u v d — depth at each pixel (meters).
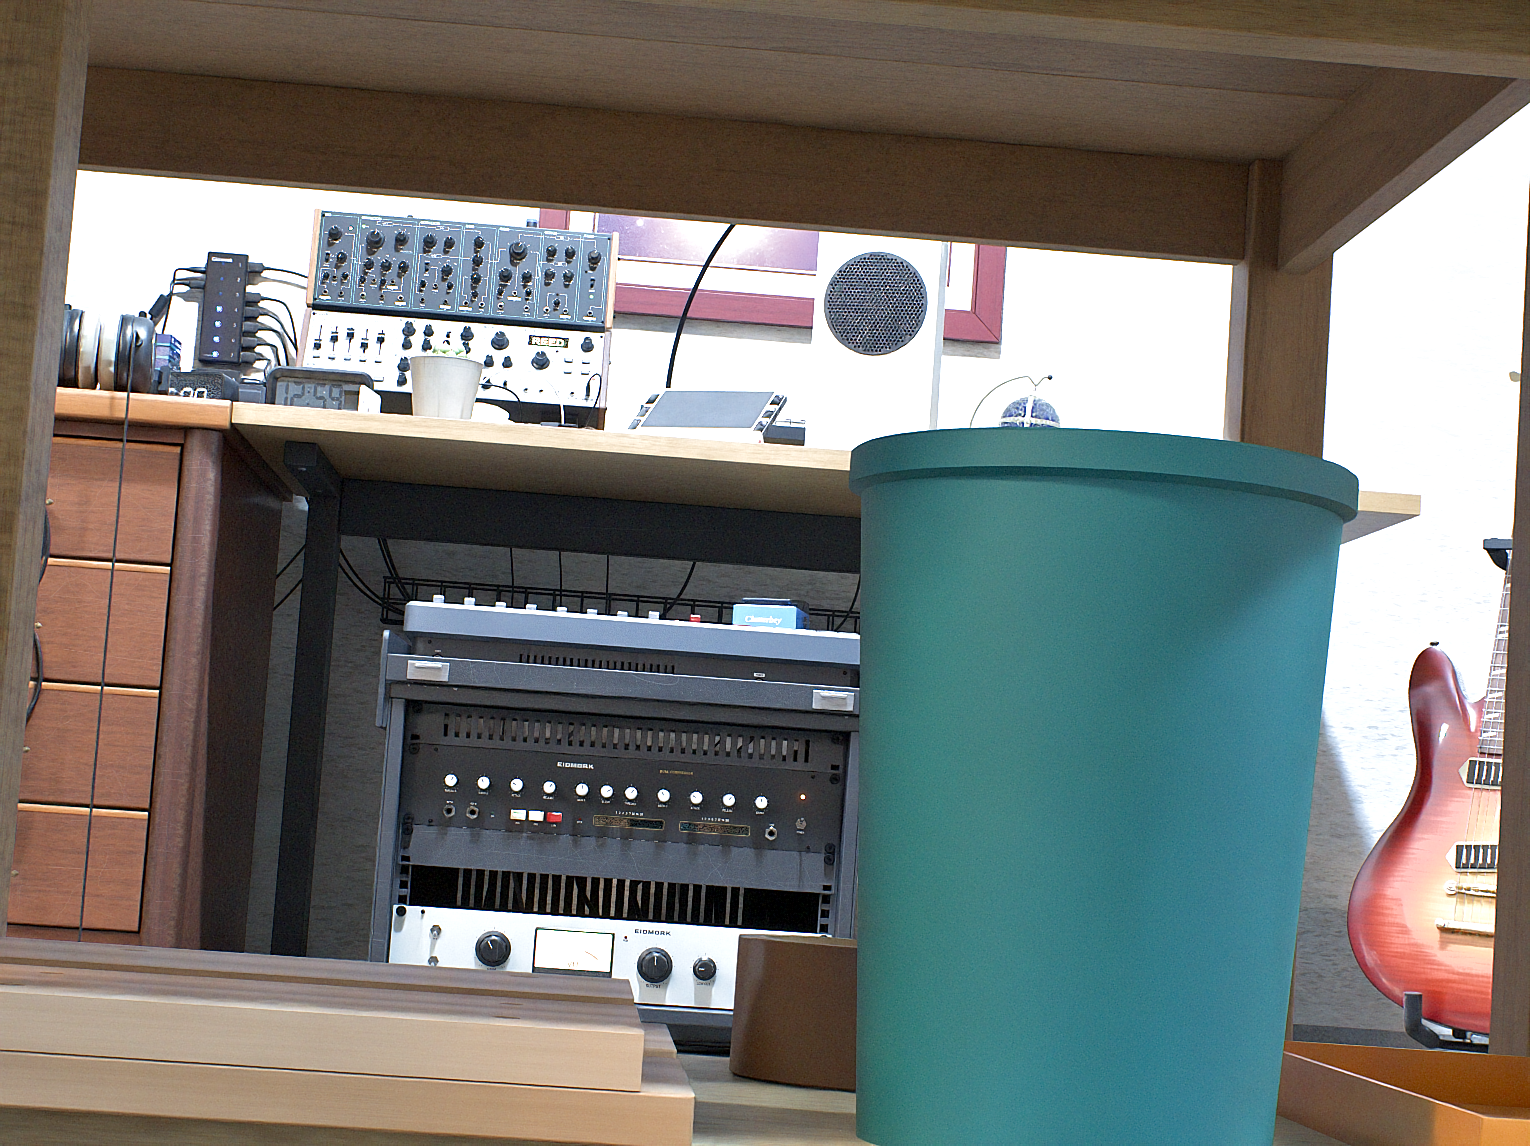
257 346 4.163
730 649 3.156
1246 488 0.785
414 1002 0.822
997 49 1.664
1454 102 1.488
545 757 3.154
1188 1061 0.780
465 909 3.233
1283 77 1.680
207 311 4.138
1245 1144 0.795
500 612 3.140
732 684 3.140
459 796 3.144
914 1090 0.794
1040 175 1.881
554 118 1.864
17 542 1.046
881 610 0.820
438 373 3.412
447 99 1.861
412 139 1.857
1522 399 1.282
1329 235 1.749
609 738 3.160
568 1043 0.757
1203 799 0.781
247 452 3.547
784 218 1.868
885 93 1.778
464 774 3.147
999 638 0.785
